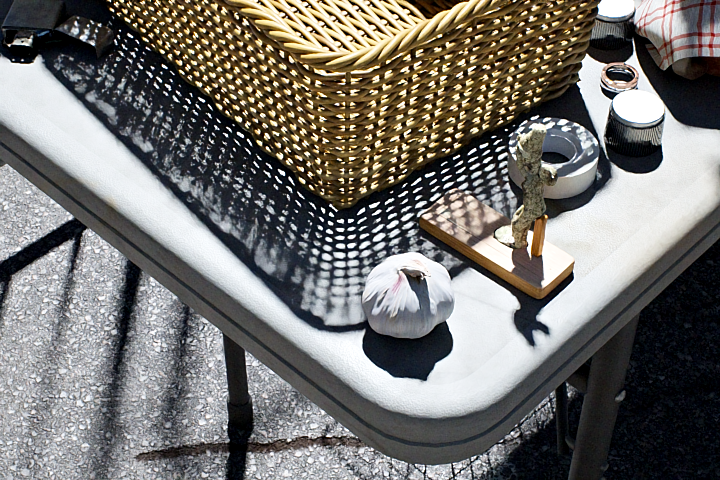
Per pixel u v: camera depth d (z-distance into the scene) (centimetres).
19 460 159.5
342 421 76.6
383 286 73.6
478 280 79.0
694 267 182.6
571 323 76.8
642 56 94.3
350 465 159.4
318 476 158.2
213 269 79.6
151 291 178.8
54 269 181.6
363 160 85.6
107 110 89.7
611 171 85.8
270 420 164.0
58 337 173.1
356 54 73.0
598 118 89.5
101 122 88.9
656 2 92.3
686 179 85.3
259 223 82.2
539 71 86.3
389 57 74.0
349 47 93.7
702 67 91.4
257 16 75.7
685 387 167.9
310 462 159.6
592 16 86.1
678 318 176.0
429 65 77.8
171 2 86.0
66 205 88.7
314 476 158.2
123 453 160.3
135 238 83.5
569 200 83.9
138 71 92.7
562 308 77.5
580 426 111.9
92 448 160.8
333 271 79.4
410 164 83.7
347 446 161.3
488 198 83.9
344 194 81.6
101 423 163.4
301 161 82.1
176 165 85.9
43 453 160.2
